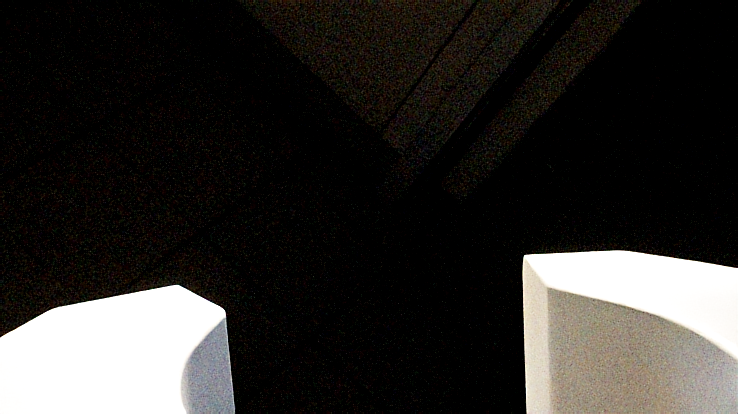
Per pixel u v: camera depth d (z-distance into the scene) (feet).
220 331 0.351
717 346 0.283
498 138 5.527
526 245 5.971
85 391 0.282
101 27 5.557
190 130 5.427
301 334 5.031
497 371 5.396
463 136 5.626
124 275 4.813
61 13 5.497
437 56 5.128
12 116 5.033
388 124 5.459
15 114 5.046
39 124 5.071
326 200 5.556
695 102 7.396
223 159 5.413
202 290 4.938
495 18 4.869
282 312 5.062
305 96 5.656
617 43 5.567
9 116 5.026
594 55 5.057
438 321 5.416
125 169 5.131
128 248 4.898
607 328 0.338
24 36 5.319
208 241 5.110
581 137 6.689
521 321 5.647
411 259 5.566
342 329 5.144
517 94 5.353
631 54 7.400
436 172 5.845
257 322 4.966
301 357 4.961
